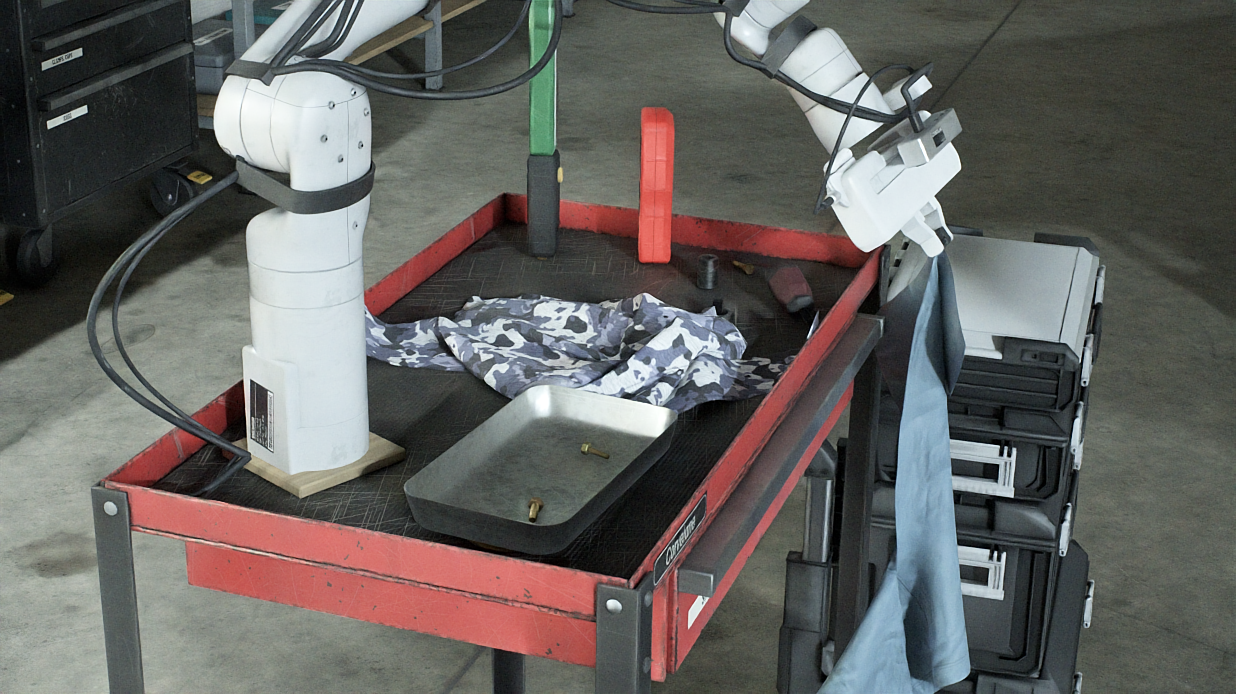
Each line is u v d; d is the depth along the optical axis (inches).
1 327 166.61
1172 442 149.31
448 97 60.65
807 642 97.34
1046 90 244.99
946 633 81.02
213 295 174.44
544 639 61.89
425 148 217.24
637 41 265.06
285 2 224.85
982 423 90.26
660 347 70.51
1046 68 255.28
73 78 172.15
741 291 80.77
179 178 191.04
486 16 277.24
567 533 58.35
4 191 170.53
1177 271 184.58
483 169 210.43
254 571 64.90
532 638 62.03
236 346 163.64
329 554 58.80
